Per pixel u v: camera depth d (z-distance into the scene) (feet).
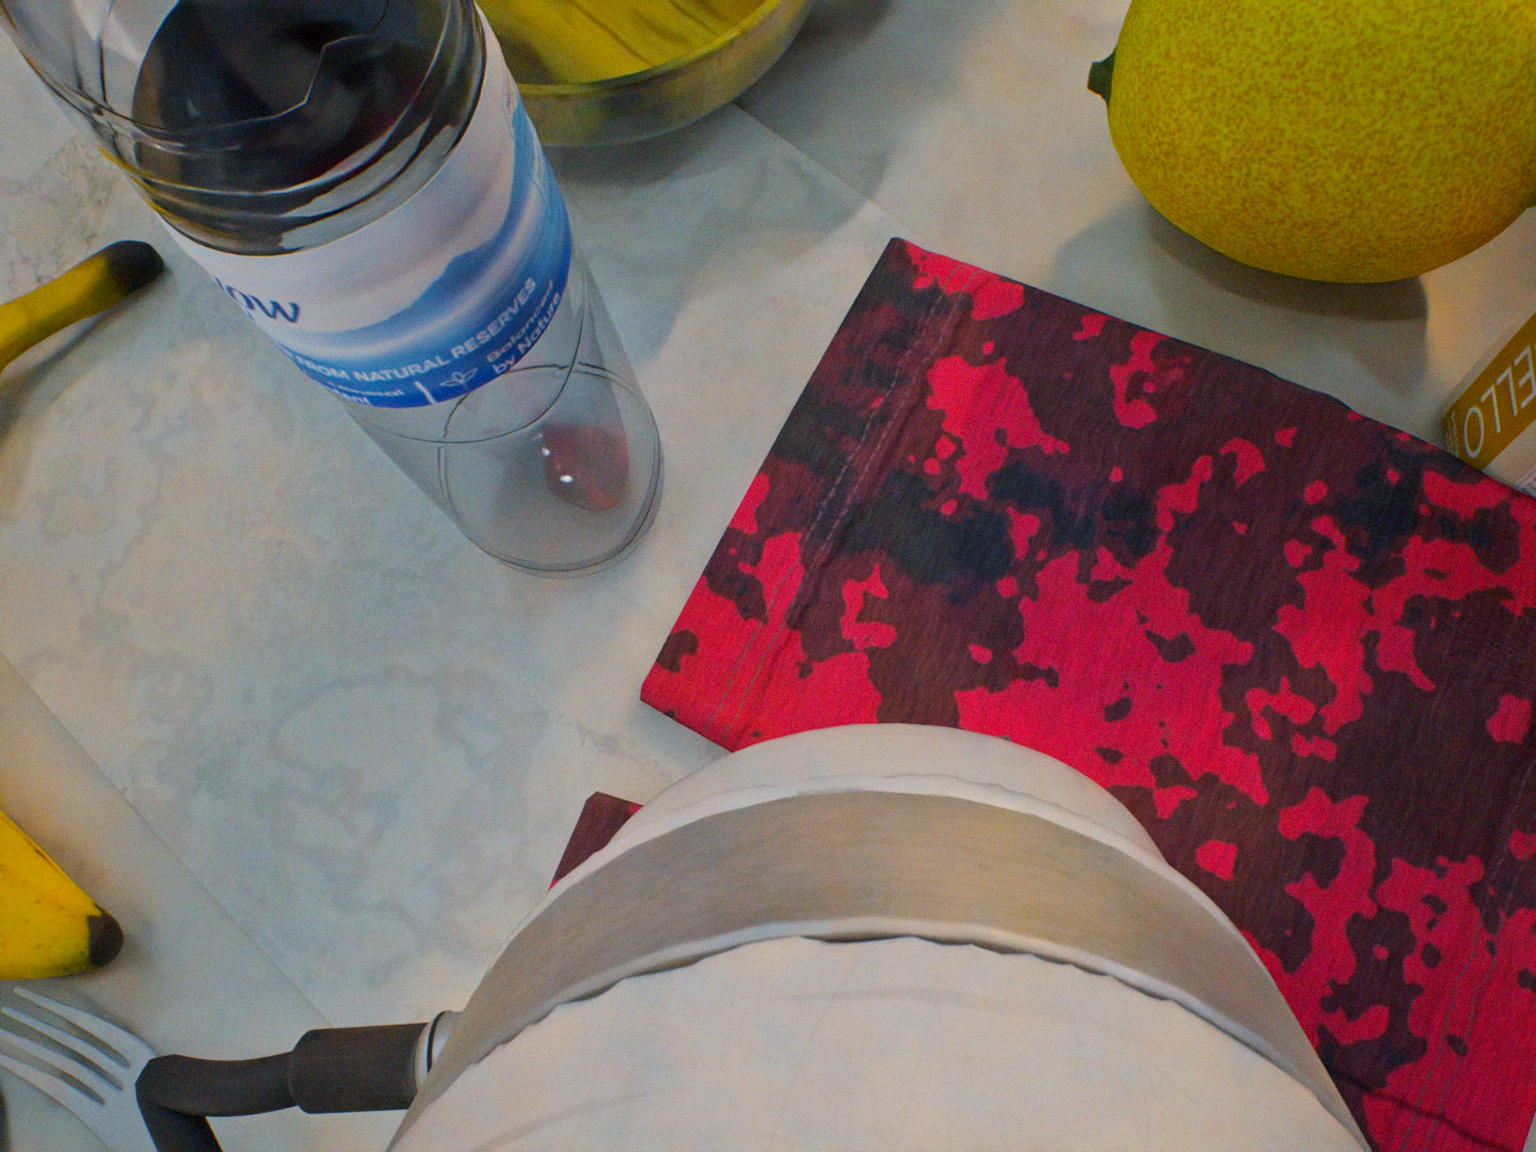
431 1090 0.236
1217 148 0.687
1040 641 0.774
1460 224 0.684
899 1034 0.183
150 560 0.864
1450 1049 0.701
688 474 0.839
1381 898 0.723
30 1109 0.793
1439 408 0.803
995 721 0.766
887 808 0.263
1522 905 0.714
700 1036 0.189
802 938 0.212
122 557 0.867
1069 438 0.801
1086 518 0.788
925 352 0.823
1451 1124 0.693
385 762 0.816
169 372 0.896
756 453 0.837
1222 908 0.730
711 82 0.788
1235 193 0.701
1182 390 0.797
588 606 0.825
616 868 0.273
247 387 0.886
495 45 0.458
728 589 0.801
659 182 0.888
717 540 0.827
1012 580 0.784
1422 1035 0.704
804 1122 0.166
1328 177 0.667
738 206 0.878
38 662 0.857
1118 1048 0.190
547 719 0.811
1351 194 0.670
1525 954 0.708
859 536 0.800
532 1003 0.231
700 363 0.855
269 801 0.818
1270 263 0.758
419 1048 0.390
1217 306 0.832
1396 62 0.623
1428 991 0.709
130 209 0.932
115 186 0.938
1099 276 0.845
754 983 0.200
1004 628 0.778
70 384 0.903
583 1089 0.187
